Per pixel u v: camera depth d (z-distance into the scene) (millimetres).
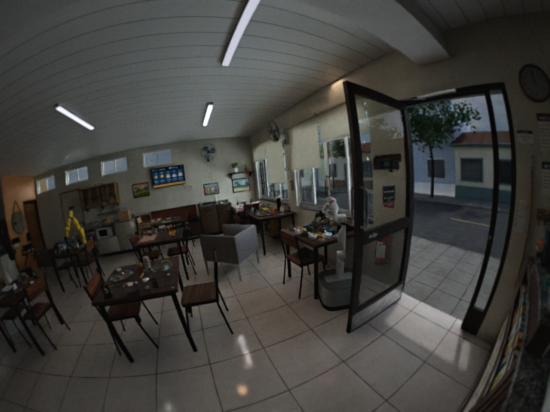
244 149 5923
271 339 1708
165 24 890
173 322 1963
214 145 5537
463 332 1128
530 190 586
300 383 1178
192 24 985
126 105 2048
